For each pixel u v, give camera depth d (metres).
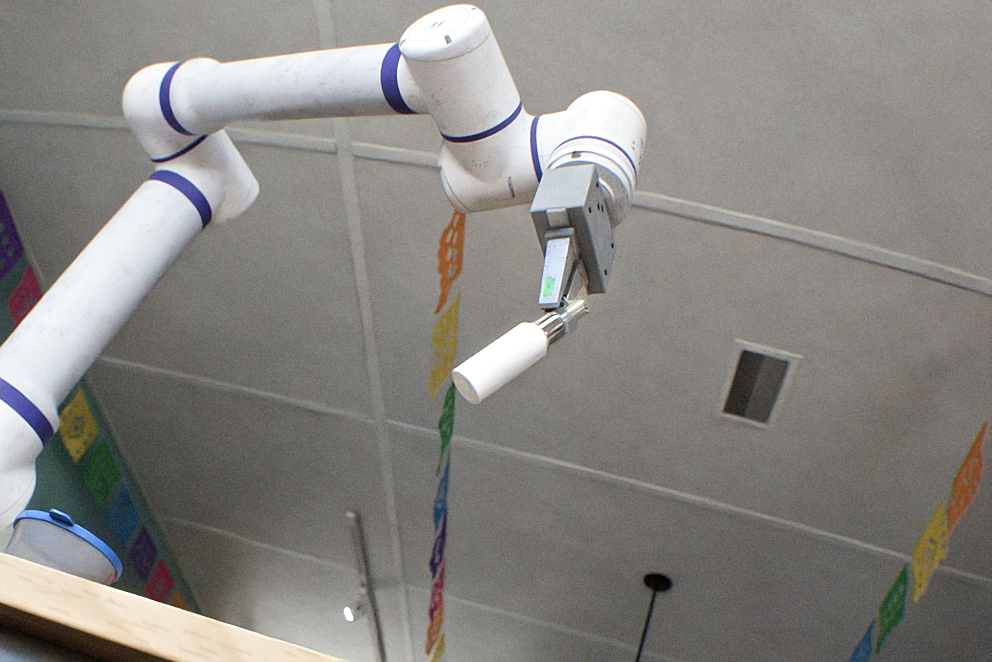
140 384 3.984
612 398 3.002
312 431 3.820
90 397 4.198
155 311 3.507
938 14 1.579
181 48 2.414
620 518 3.536
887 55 1.708
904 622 3.354
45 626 0.836
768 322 2.480
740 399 2.769
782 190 2.113
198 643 0.783
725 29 1.826
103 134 2.798
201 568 5.402
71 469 4.216
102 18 2.401
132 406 4.162
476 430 3.420
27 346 1.320
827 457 2.819
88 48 2.512
